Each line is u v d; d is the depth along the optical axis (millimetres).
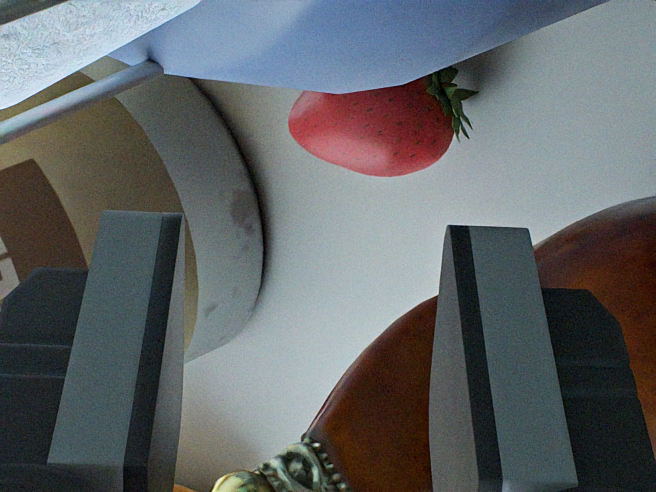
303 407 365
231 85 346
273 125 341
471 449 125
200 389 390
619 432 132
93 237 324
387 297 334
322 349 354
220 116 351
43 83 194
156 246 144
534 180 298
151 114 341
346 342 348
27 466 117
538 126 293
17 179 319
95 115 335
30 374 135
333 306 347
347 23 211
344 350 349
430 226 319
